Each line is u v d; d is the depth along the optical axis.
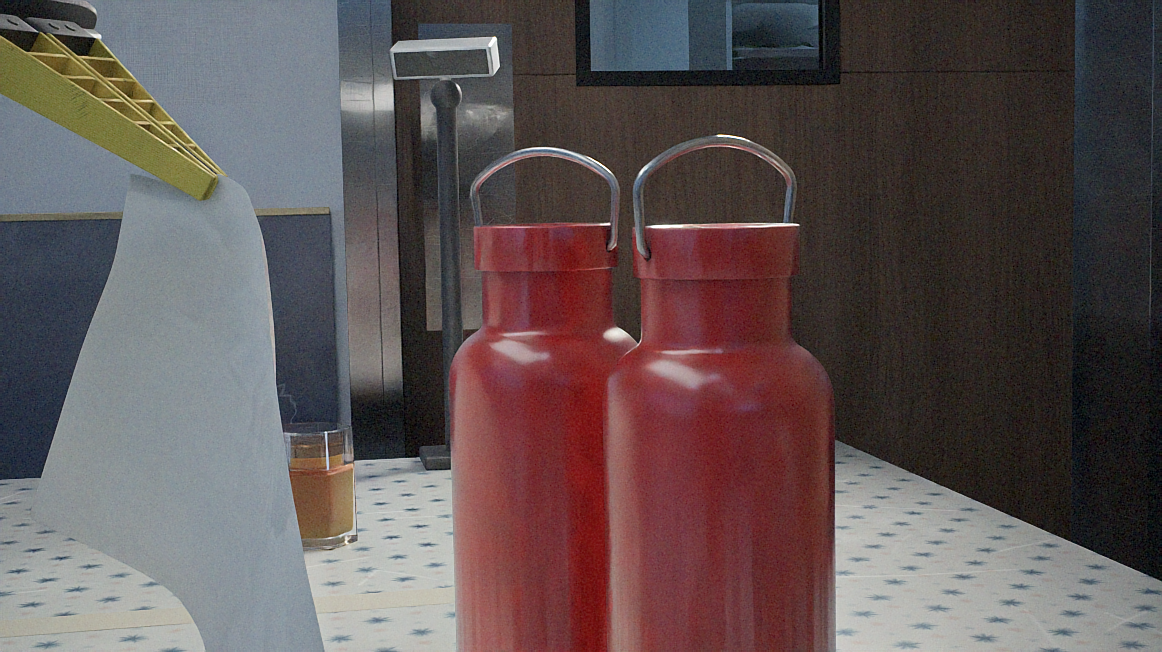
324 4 1.589
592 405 0.512
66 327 1.559
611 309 0.536
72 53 0.588
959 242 1.883
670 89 1.804
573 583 0.514
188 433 0.632
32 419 1.561
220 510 0.640
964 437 1.906
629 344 0.531
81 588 0.923
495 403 0.513
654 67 4.437
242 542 0.626
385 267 1.606
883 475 1.232
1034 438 1.922
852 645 0.776
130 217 0.568
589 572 0.516
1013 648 0.765
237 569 0.630
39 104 0.563
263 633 0.510
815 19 4.890
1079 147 1.911
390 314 1.611
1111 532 1.866
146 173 1.572
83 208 1.564
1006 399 1.911
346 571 0.952
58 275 1.554
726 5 4.099
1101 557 0.947
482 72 1.285
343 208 1.609
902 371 1.884
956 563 0.940
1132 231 1.793
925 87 1.859
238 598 0.612
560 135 1.786
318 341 1.605
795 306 1.853
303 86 1.592
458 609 0.539
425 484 1.234
